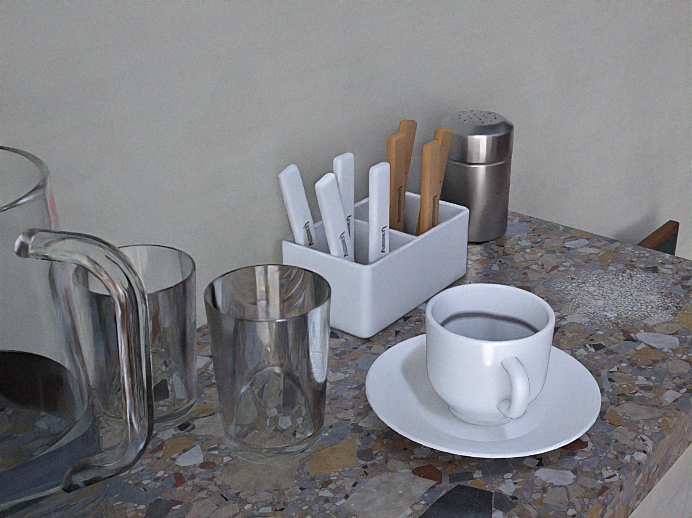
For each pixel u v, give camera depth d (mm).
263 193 634
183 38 546
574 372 531
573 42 914
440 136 647
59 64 489
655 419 517
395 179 641
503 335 529
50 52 483
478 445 478
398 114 727
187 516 449
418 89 738
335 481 471
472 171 703
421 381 539
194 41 553
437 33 738
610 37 973
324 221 576
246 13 579
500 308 525
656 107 1118
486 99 820
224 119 588
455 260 657
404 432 477
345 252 595
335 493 463
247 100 599
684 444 540
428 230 623
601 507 456
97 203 531
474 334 532
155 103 543
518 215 776
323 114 659
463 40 768
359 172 709
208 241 606
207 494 463
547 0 855
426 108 754
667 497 1620
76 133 508
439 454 490
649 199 1180
